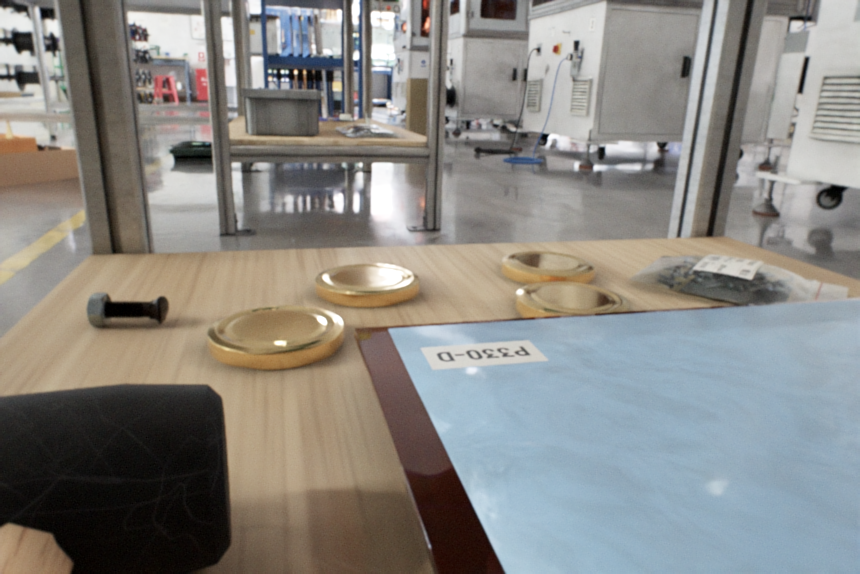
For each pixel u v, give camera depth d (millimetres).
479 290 421
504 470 180
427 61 7525
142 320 348
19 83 4380
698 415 215
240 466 218
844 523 162
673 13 3171
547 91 3753
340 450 230
